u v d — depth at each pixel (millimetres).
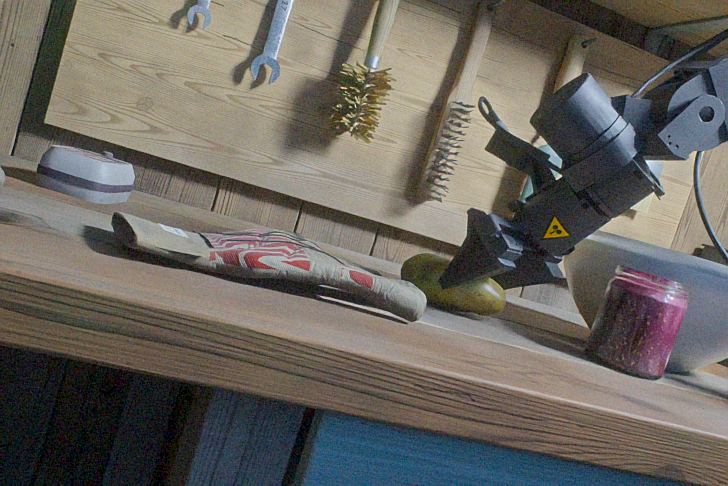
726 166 1232
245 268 525
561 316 1059
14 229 475
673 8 1029
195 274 513
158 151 958
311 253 561
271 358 420
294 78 990
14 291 376
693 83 616
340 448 464
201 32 947
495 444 473
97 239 532
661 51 1160
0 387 977
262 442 471
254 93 979
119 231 557
